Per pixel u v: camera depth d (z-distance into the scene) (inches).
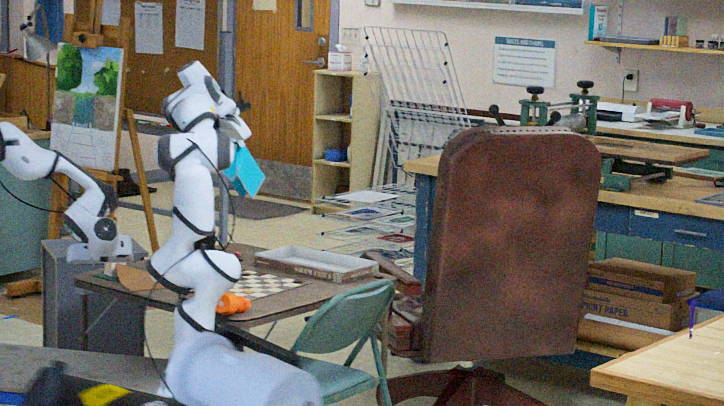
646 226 213.87
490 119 347.68
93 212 165.01
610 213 218.35
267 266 188.88
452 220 184.85
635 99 324.80
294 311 170.35
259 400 42.34
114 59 268.53
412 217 258.58
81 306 182.64
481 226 186.50
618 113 311.04
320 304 174.03
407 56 364.06
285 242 340.17
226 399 43.16
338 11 375.92
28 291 282.11
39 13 374.36
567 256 192.25
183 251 153.96
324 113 373.42
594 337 224.12
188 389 44.83
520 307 192.83
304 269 185.06
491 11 346.42
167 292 174.73
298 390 43.20
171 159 153.73
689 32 314.49
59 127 278.65
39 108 330.07
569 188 188.56
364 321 173.90
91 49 272.52
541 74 339.36
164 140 154.43
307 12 466.08
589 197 190.01
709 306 225.73
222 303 164.30
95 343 194.92
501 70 346.34
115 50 268.32
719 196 213.02
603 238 304.44
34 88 328.16
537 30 338.90
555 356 227.76
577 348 224.53
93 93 272.33
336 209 369.93
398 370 240.98
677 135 290.10
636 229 215.00
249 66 399.22
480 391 206.00
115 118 268.85
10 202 283.67
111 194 166.12
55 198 281.02
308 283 181.12
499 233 187.71
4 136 161.81
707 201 207.01
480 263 188.45
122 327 195.94
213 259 154.08
